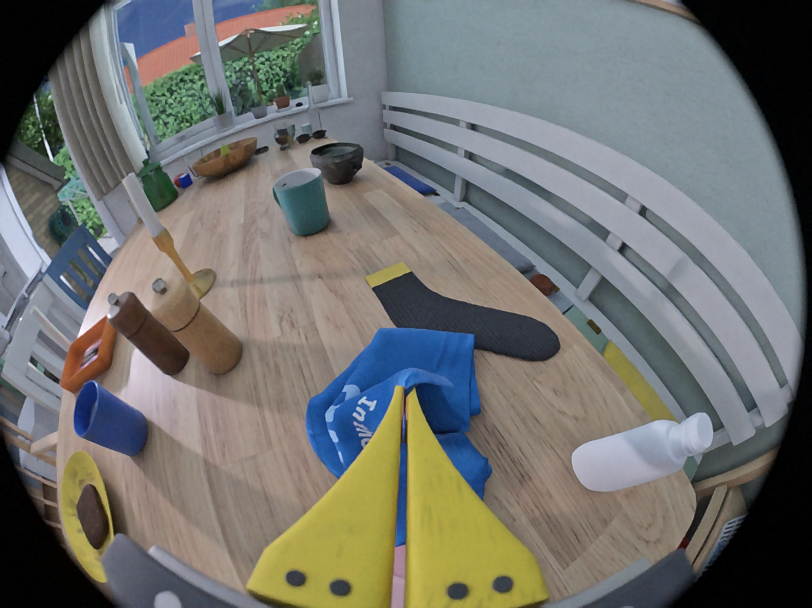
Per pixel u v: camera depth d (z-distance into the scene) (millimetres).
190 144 929
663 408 353
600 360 226
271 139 1070
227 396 224
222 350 226
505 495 156
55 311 294
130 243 513
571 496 142
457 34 569
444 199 1049
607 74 288
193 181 796
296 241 396
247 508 151
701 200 232
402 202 460
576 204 527
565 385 214
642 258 438
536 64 434
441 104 794
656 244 355
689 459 259
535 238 777
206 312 209
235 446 189
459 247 362
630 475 96
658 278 406
